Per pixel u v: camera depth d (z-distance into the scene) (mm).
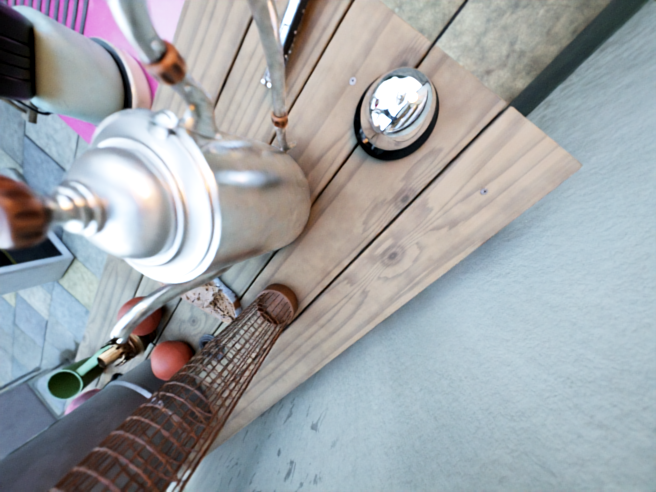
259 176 127
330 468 228
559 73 532
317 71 201
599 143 248
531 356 151
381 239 229
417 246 221
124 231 84
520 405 137
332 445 251
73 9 422
